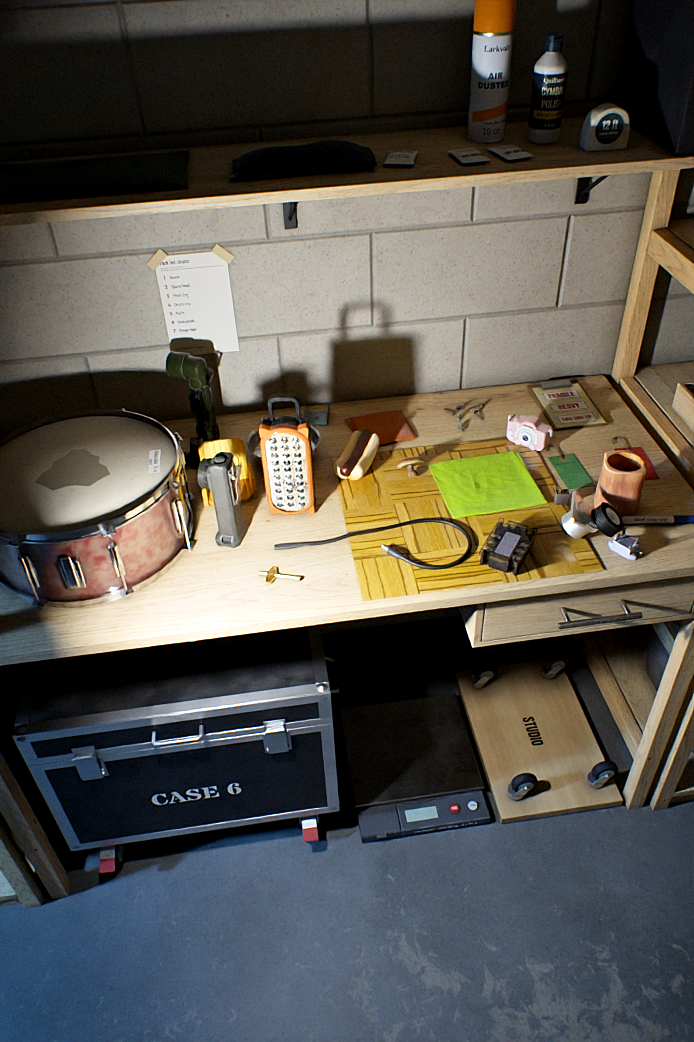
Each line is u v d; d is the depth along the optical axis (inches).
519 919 68.86
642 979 64.92
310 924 69.15
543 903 69.82
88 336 64.34
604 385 72.03
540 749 80.28
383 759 79.45
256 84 54.57
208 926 69.32
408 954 67.01
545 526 57.45
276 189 48.75
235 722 61.53
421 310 67.03
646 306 68.00
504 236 63.95
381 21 53.25
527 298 67.72
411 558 55.37
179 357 62.65
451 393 71.91
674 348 73.03
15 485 53.51
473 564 54.70
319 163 50.09
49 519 50.63
